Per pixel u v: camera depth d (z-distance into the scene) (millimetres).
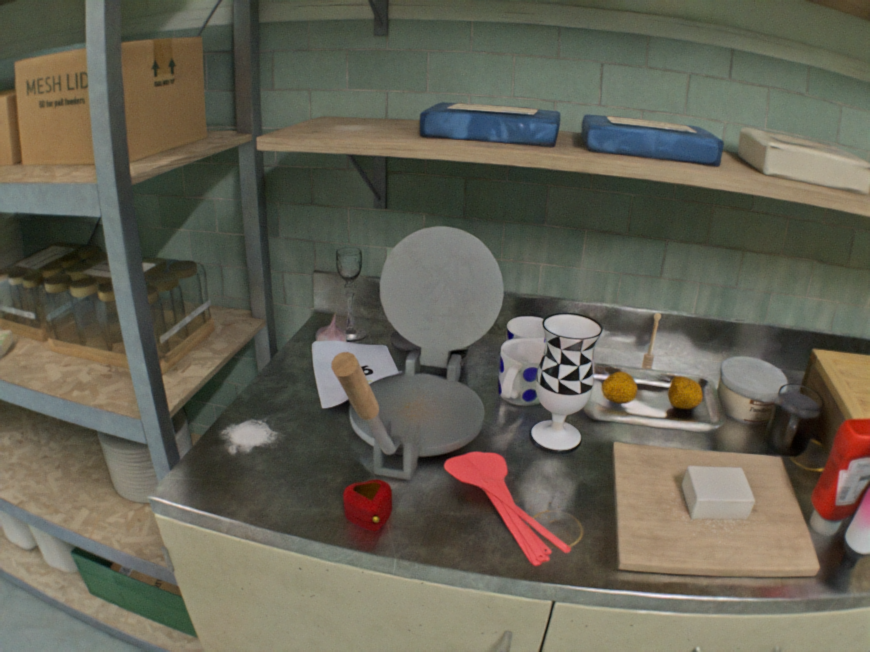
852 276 989
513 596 662
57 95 846
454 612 694
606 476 813
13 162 933
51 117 866
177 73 949
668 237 1056
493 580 655
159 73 903
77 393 984
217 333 1214
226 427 894
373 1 999
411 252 981
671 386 957
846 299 1010
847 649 601
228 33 1081
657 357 1125
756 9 856
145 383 891
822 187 760
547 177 1065
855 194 748
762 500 727
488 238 1137
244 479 789
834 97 872
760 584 611
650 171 780
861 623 577
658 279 1092
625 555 657
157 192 1260
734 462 806
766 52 876
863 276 982
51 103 854
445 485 796
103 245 1355
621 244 1083
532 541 694
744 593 603
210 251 1289
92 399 971
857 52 827
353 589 717
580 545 695
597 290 1129
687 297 1092
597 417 928
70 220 1350
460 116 867
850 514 652
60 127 869
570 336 850
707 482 718
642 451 837
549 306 1146
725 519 701
